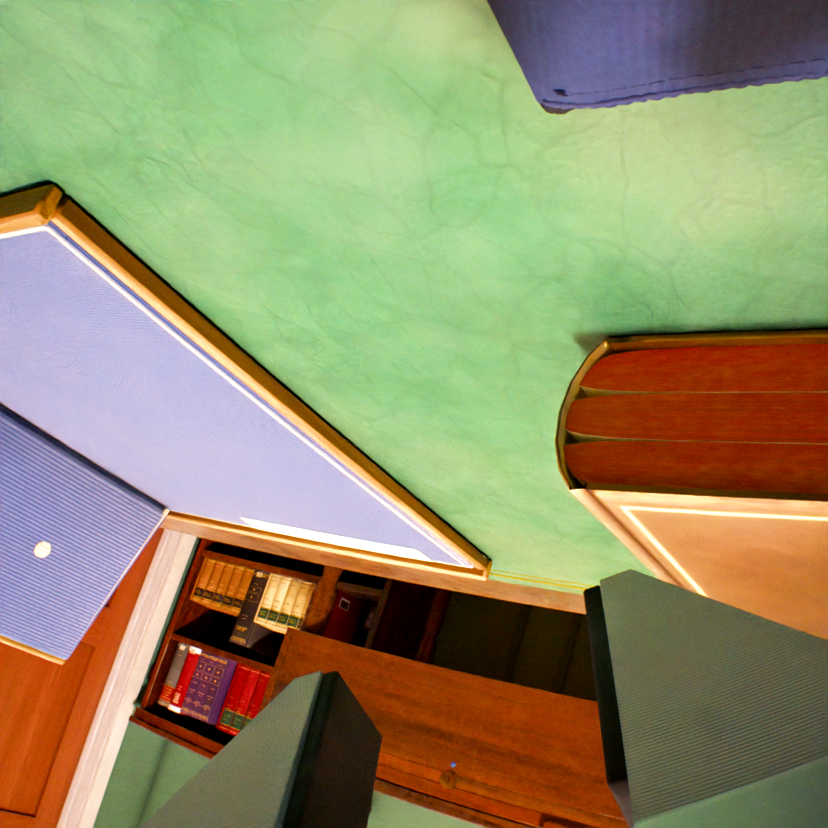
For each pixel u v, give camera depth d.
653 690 0.067
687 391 0.190
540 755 1.474
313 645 1.825
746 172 0.141
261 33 0.146
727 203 0.150
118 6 0.148
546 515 0.353
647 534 0.203
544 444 0.284
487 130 0.154
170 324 0.268
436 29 0.134
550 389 0.245
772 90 0.122
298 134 0.172
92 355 0.321
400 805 2.285
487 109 0.149
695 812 0.051
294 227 0.206
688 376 0.192
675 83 0.113
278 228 0.209
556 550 0.398
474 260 0.196
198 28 0.149
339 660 1.776
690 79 0.111
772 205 0.146
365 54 0.144
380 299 0.227
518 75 0.138
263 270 0.232
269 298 0.247
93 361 0.327
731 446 0.177
